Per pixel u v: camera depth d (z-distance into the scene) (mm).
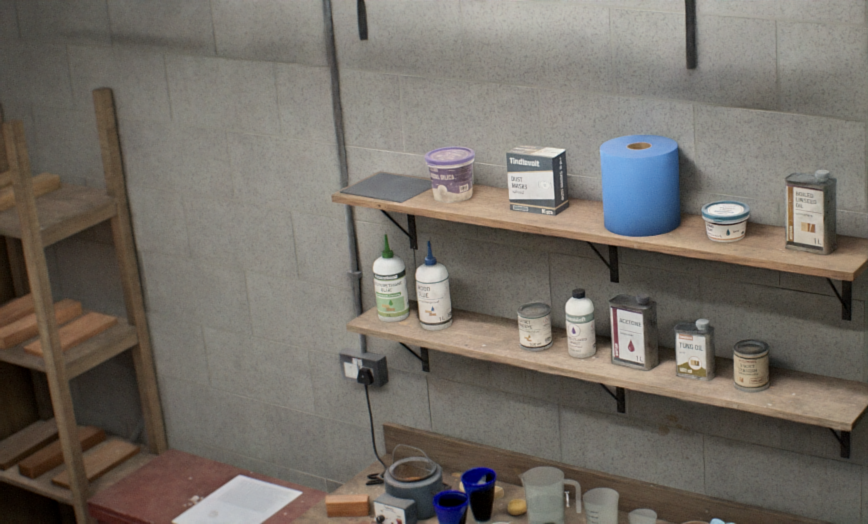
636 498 4336
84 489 5011
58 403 4892
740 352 3884
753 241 3808
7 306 5285
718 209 3838
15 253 5364
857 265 3630
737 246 3782
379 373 4680
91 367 4995
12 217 4859
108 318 5168
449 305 4362
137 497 4837
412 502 4325
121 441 5375
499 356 4187
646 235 3874
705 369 3969
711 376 3982
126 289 5117
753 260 3710
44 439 5390
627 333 4045
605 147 3898
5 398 5484
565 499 4454
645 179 3826
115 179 4983
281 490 4852
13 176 4645
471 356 4235
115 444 5355
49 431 5446
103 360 5039
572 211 4074
